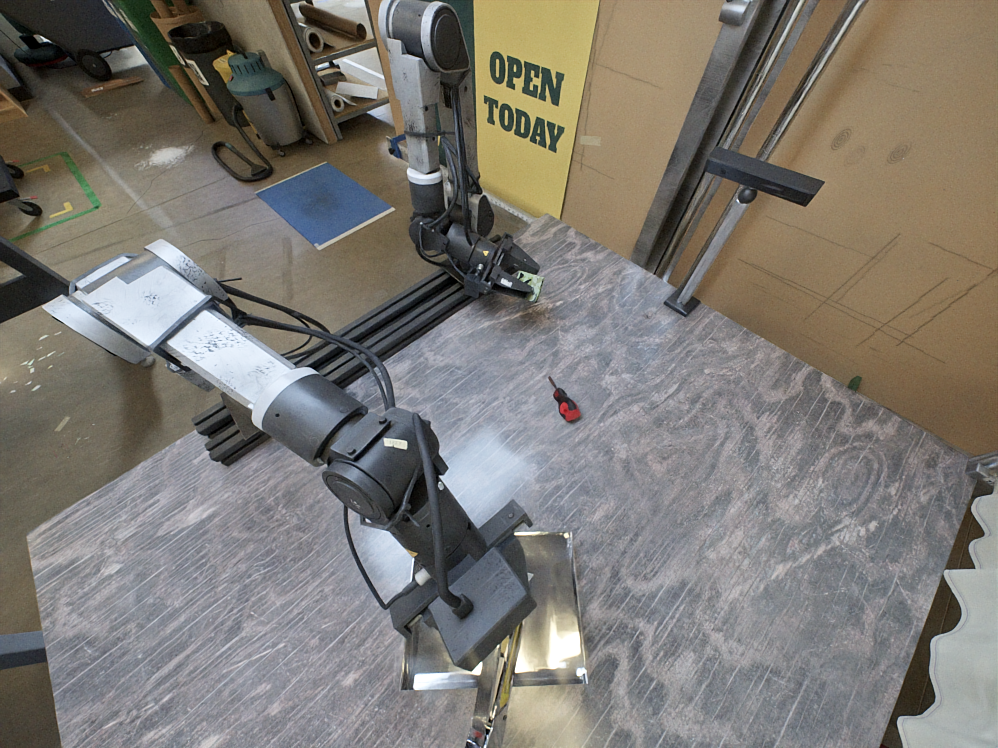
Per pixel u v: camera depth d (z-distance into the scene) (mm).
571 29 881
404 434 253
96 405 1576
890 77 590
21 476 1408
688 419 638
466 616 238
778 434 619
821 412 640
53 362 1710
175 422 1523
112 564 531
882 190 672
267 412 235
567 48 913
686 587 500
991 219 602
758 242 870
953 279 675
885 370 840
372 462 232
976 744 355
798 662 453
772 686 442
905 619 475
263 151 2787
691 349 721
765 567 511
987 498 539
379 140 2847
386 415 268
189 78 3133
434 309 741
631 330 751
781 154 743
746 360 704
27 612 1161
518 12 948
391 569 519
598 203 1125
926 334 749
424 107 470
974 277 654
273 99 2426
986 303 663
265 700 444
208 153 2787
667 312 776
